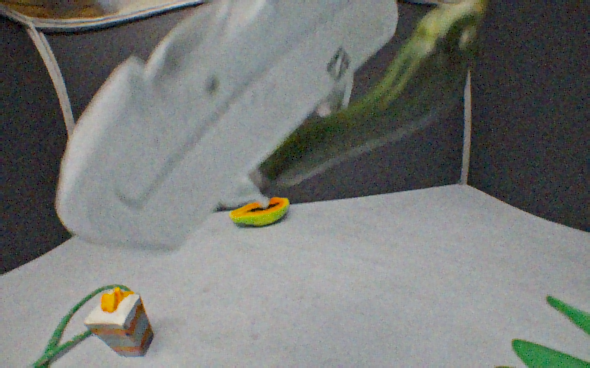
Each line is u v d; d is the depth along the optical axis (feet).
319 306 1.115
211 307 1.140
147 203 0.297
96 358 0.771
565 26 1.313
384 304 1.062
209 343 0.904
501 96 1.756
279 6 0.236
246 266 1.501
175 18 1.825
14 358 0.824
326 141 0.415
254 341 0.924
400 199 2.343
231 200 0.441
